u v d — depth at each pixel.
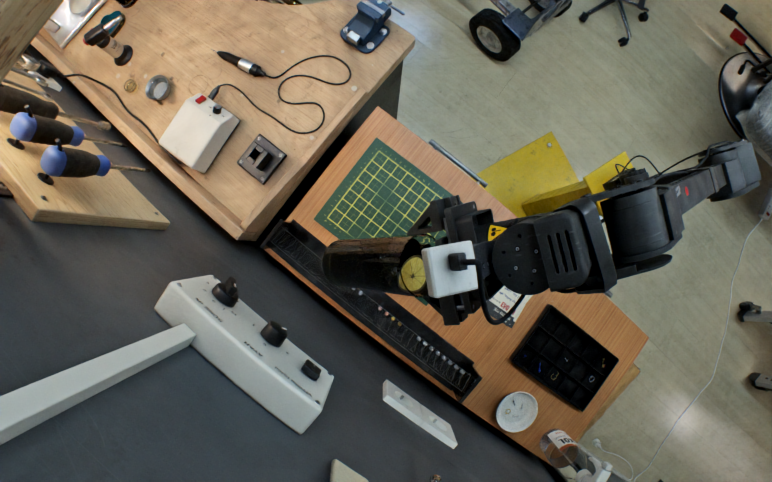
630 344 0.856
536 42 1.788
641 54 1.787
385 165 0.866
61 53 0.860
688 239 1.759
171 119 0.854
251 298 0.613
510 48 1.590
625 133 1.775
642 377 1.740
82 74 0.778
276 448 0.313
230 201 0.848
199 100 0.782
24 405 0.150
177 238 0.589
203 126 0.775
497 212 0.866
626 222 0.306
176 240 0.579
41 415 0.159
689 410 1.732
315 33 0.858
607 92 1.781
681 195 0.362
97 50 0.862
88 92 0.772
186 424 0.257
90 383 0.197
